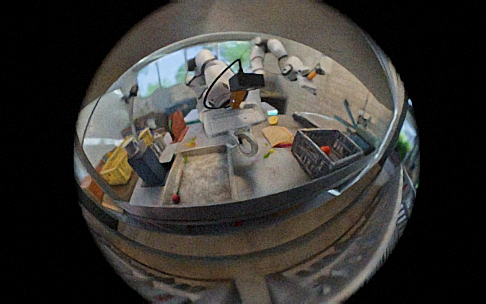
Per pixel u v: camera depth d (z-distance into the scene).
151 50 0.078
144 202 0.243
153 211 0.174
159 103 1.699
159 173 0.296
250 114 0.304
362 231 0.052
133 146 0.207
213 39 1.126
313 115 0.618
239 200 0.185
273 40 0.443
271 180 0.334
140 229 0.096
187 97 1.923
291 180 0.329
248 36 1.193
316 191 0.277
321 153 0.256
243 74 0.156
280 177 0.341
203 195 0.291
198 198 0.282
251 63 0.678
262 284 0.064
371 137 0.327
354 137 0.402
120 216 0.530
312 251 0.090
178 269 0.068
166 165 0.377
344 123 0.681
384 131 0.325
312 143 0.290
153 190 0.287
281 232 0.122
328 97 0.949
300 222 0.129
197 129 0.632
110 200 0.181
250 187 0.316
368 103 0.429
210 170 0.367
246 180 0.336
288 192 0.207
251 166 0.382
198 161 0.403
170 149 0.378
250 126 0.307
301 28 0.073
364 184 0.154
